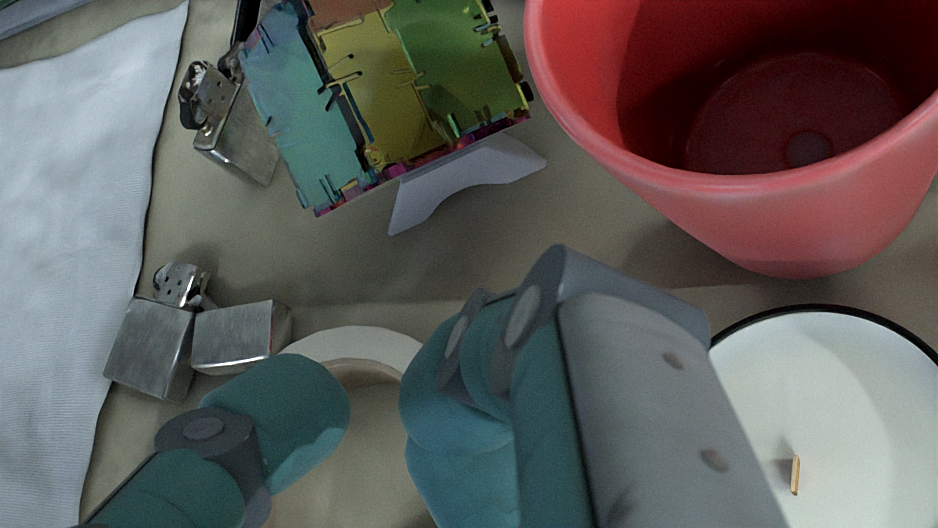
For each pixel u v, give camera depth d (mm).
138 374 328
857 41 255
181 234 366
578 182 296
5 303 398
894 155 163
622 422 65
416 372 137
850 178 165
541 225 296
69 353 366
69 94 434
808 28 262
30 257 400
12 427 368
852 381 196
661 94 262
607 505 57
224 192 364
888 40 243
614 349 75
